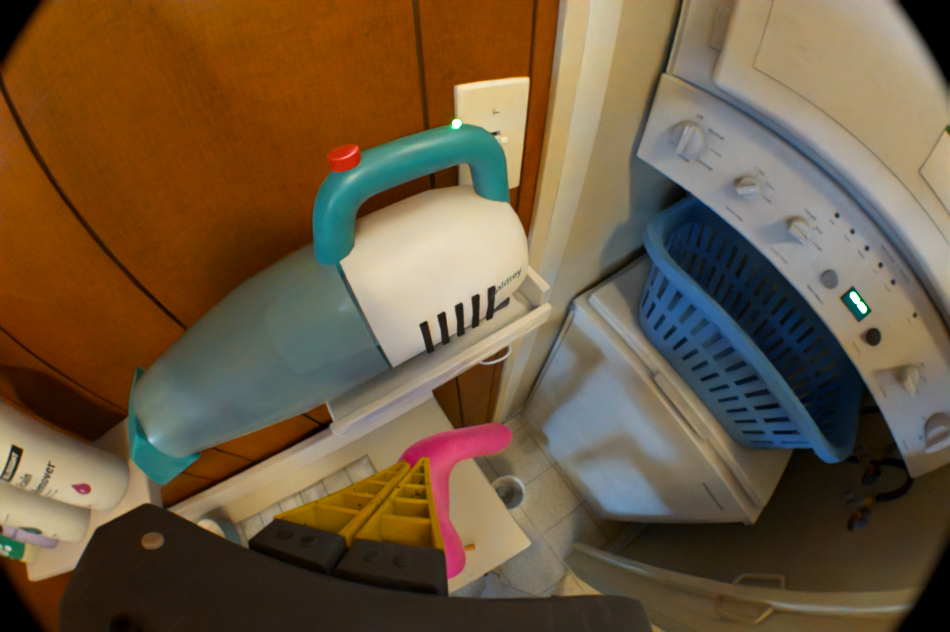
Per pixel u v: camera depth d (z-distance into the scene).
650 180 0.456
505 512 0.417
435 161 0.145
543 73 0.209
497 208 0.191
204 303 0.189
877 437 0.237
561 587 0.936
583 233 0.459
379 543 0.058
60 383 0.108
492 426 0.270
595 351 0.626
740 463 0.375
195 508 0.339
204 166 0.128
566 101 0.233
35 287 0.066
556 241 0.412
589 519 1.100
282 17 0.094
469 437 0.203
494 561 0.373
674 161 0.300
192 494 0.356
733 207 0.259
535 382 1.086
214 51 0.085
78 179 0.068
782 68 0.115
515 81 0.199
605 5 0.160
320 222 0.138
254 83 0.114
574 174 0.322
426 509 0.084
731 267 0.467
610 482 0.822
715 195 0.273
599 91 0.240
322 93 0.143
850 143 0.094
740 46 0.137
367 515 0.074
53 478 0.066
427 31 0.143
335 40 0.121
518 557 1.027
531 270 0.250
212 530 0.354
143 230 0.121
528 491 1.189
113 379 0.155
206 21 0.070
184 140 0.108
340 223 0.140
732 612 0.207
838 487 0.277
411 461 0.127
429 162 0.143
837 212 0.144
